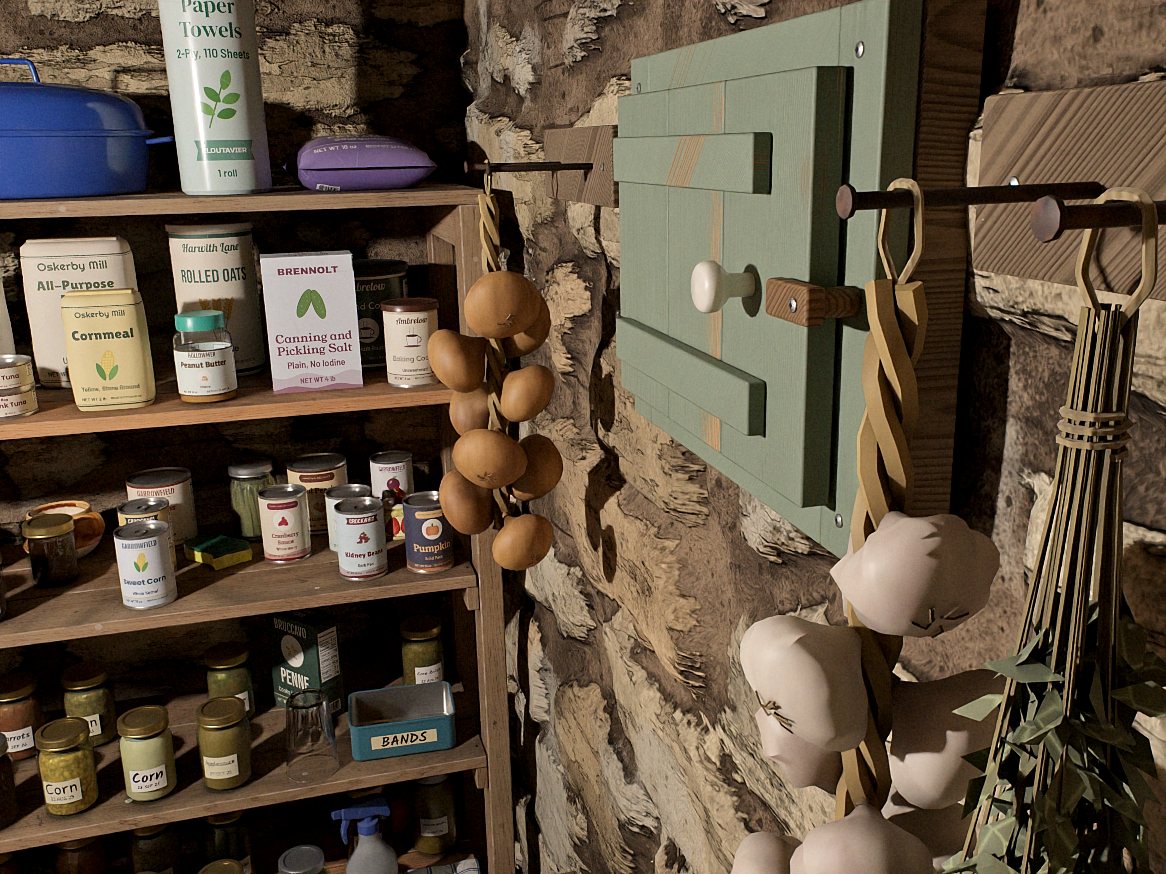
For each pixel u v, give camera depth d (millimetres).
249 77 1521
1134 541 455
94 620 1574
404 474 1937
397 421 2058
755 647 393
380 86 1903
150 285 1898
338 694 1915
